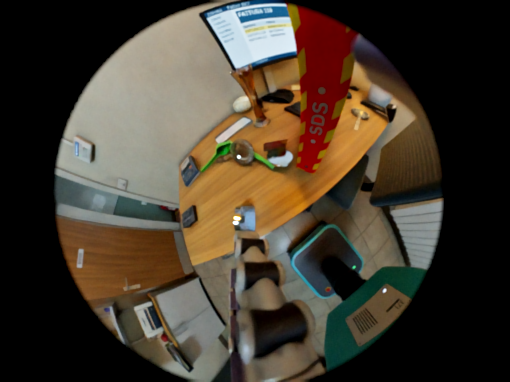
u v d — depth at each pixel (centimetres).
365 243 42.0
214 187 32.7
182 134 42.6
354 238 49.8
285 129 27.2
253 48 11.5
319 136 10.1
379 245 32.2
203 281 99.7
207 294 89.2
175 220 166.8
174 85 19.1
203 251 27.2
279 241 81.3
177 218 165.8
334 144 18.8
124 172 31.1
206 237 28.2
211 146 43.1
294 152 23.7
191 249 29.9
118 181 30.0
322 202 73.8
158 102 21.1
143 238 76.1
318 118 7.7
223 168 33.6
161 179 56.3
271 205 22.6
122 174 30.6
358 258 31.0
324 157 19.6
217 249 25.2
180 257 109.2
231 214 26.6
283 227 83.7
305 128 10.4
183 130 41.0
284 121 28.5
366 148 13.6
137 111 17.0
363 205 52.3
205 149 45.1
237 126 37.8
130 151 27.3
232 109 44.8
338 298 34.7
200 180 38.0
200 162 42.9
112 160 20.6
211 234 27.6
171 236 120.9
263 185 25.0
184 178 39.3
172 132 37.9
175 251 109.3
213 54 13.8
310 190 19.5
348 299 9.6
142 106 17.1
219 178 32.9
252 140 31.8
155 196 63.3
